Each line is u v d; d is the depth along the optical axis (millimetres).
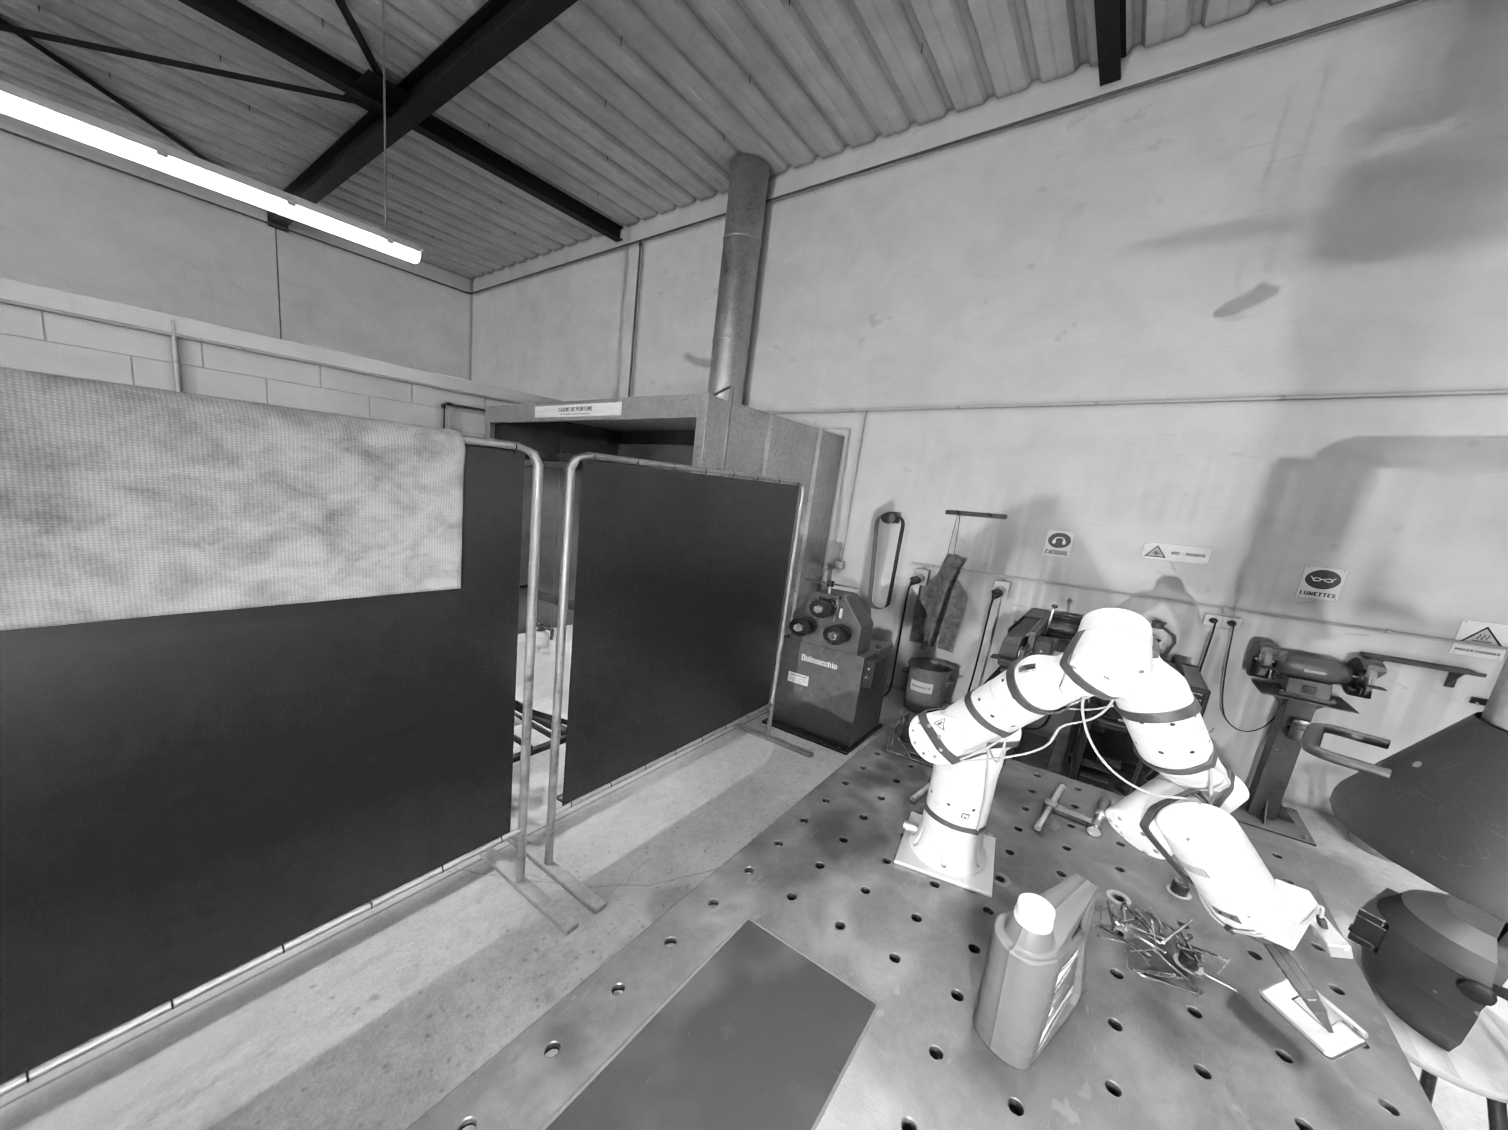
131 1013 1006
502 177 4144
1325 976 841
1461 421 2211
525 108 3504
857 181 3643
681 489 1901
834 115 3340
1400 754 551
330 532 1061
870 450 3760
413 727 1316
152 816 969
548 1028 665
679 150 3810
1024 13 2591
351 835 1255
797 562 3725
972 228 3244
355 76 3321
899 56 2866
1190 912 958
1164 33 2607
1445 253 2197
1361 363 2360
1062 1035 710
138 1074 1104
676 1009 701
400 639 1247
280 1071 1130
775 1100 605
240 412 923
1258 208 2508
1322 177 2380
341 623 1143
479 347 6740
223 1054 1153
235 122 3903
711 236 4421
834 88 3121
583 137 3752
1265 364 2540
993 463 3291
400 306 6149
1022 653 2390
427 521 1205
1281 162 2450
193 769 1001
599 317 5338
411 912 1560
